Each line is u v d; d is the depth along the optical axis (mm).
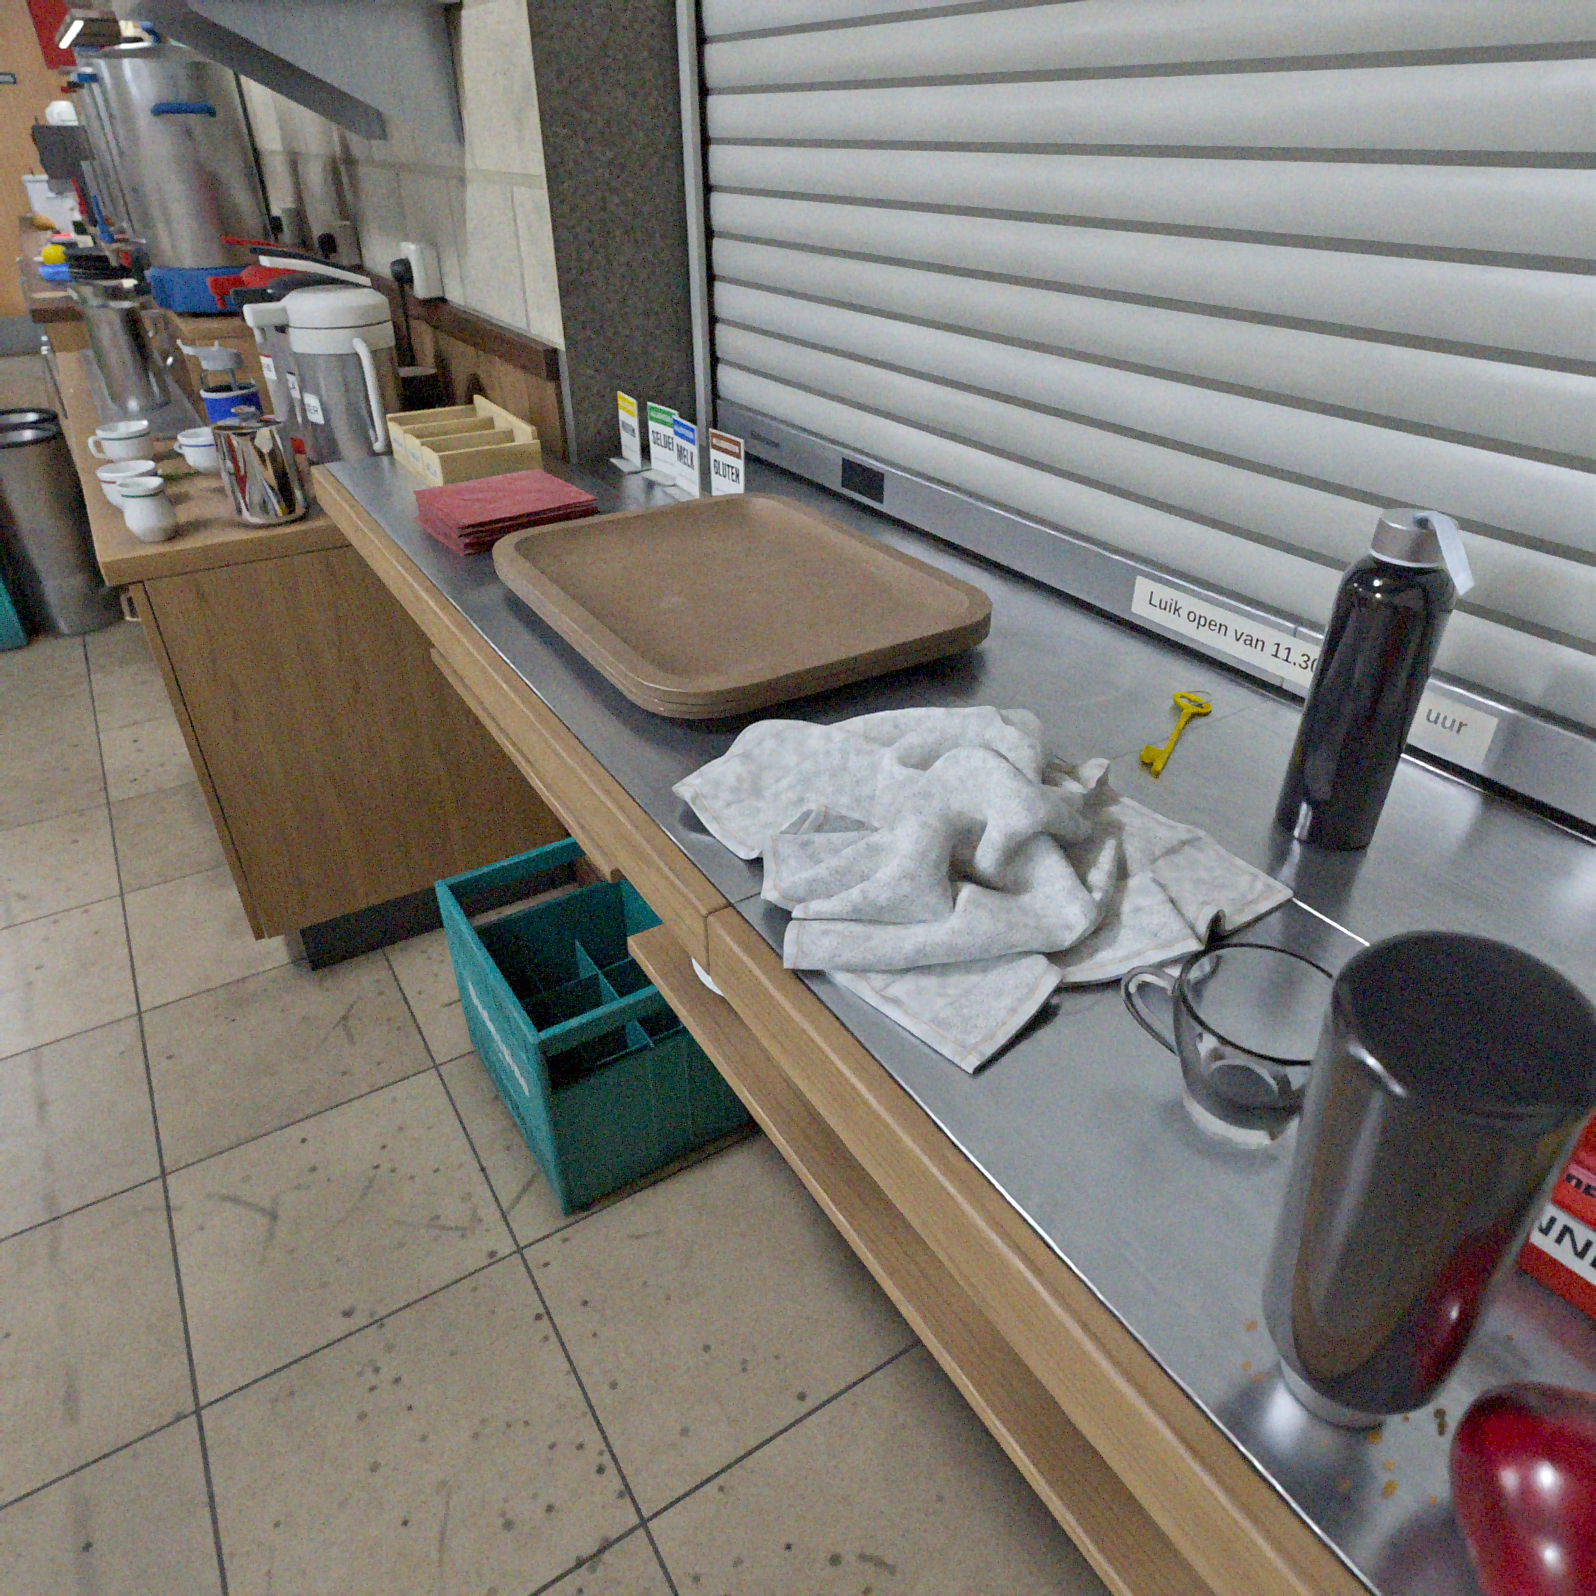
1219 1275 447
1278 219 792
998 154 1004
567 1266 1437
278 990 1893
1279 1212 354
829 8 1139
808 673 859
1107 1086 535
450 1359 1328
